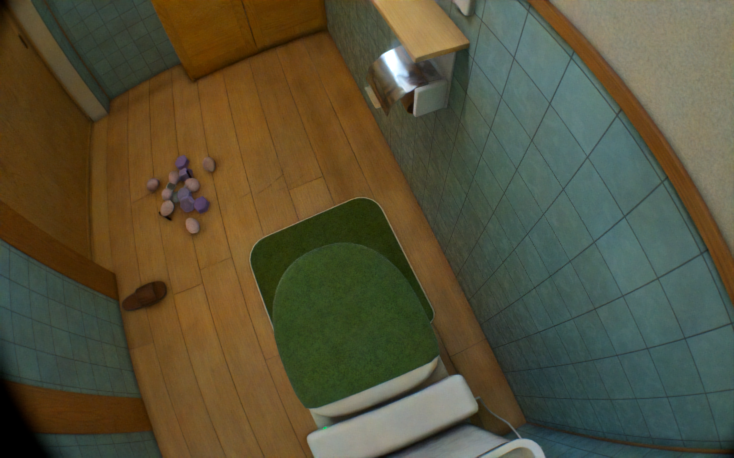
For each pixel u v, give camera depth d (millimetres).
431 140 1196
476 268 1230
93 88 1732
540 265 803
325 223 1599
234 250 1554
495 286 1118
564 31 466
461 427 833
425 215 1609
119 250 1535
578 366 755
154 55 1902
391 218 1621
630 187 463
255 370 1338
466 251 1267
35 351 726
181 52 1751
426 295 1472
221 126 1833
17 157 1048
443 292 1485
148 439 1110
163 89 1965
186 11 1566
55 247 1055
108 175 1716
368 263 1053
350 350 946
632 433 575
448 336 1408
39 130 1264
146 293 1399
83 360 973
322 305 997
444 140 1092
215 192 1672
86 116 1812
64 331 934
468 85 824
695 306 381
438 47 731
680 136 353
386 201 1654
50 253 1009
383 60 951
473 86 804
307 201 1654
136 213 1621
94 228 1580
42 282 907
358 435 812
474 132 889
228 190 1676
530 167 710
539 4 488
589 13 418
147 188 1644
